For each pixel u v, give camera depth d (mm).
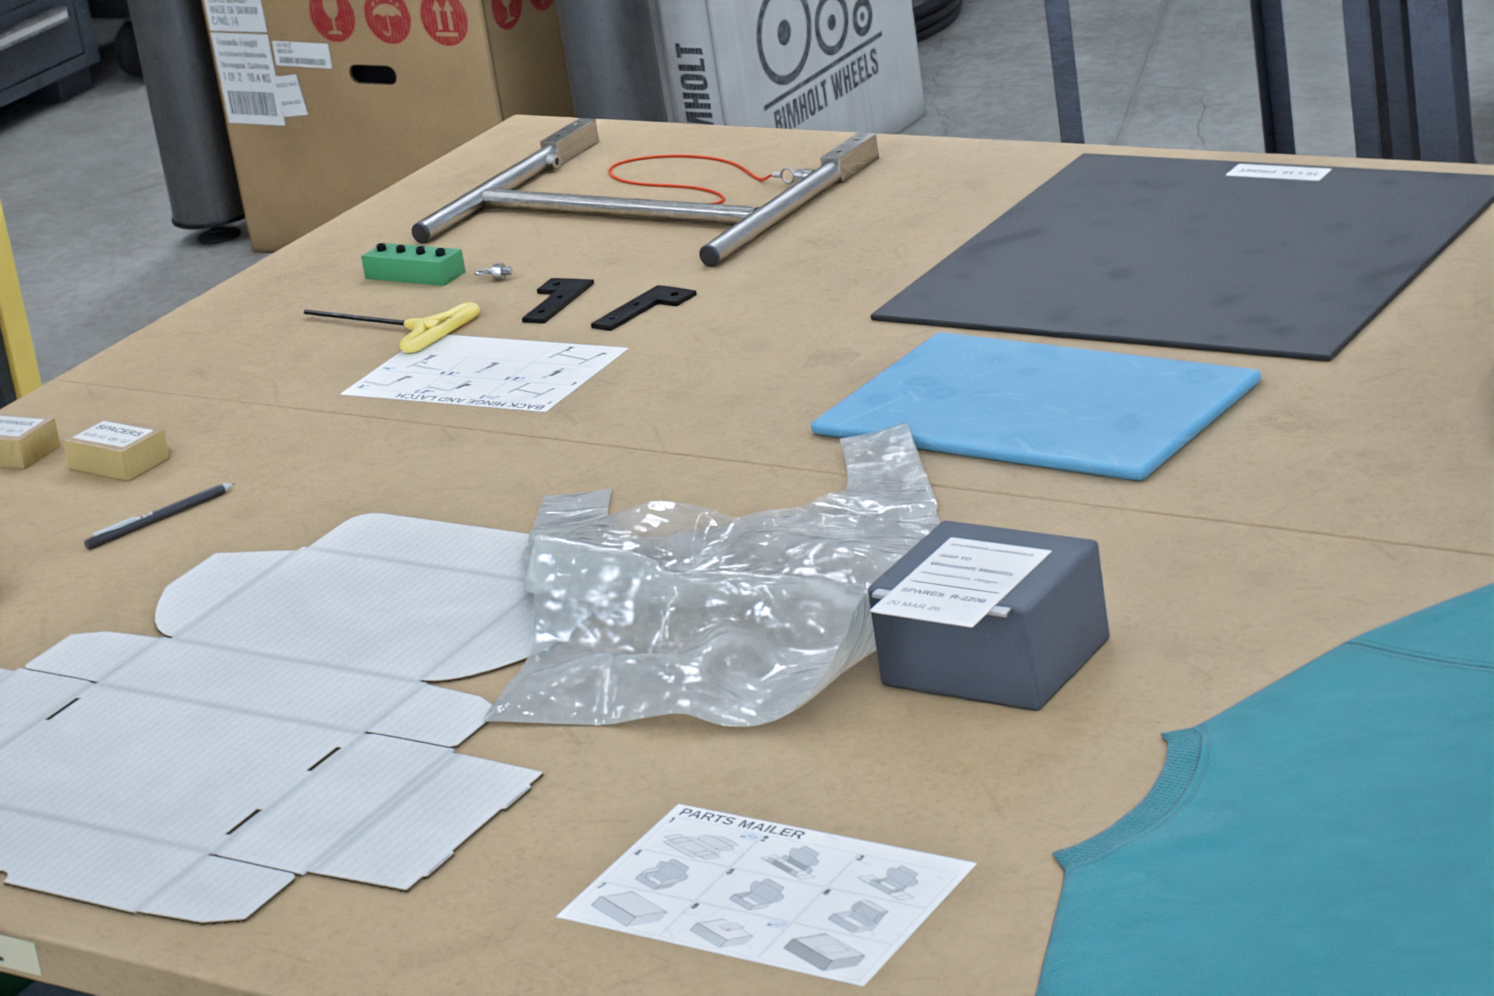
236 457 2831
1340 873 1950
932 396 2690
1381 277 2801
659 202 3232
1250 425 2572
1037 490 2518
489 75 5622
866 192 3226
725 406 2768
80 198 6560
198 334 3138
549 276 3139
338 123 5849
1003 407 2646
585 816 2154
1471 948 1861
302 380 2980
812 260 3069
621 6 5430
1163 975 1878
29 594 2628
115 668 2468
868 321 2901
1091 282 2891
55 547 2709
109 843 2215
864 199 3207
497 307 3080
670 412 2774
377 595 2515
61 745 2363
